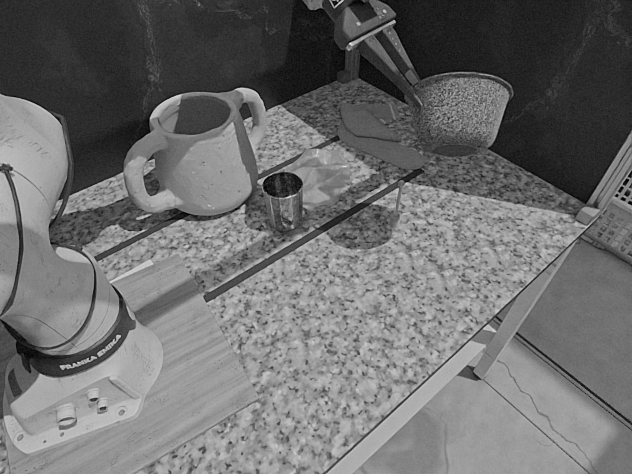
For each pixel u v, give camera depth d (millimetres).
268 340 673
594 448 1273
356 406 603
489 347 1286
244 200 855
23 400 525
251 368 642
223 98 803
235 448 566
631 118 731
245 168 815
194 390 611
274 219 792
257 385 624
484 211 862
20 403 526
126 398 587
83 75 782
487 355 1314
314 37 1077
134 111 886
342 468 1035
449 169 951
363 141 1017
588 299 1631
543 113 852
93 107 827
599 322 1564
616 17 675
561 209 865
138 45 814
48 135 416
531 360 1467
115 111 860
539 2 755
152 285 734
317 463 553
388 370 638
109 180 933
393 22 605
